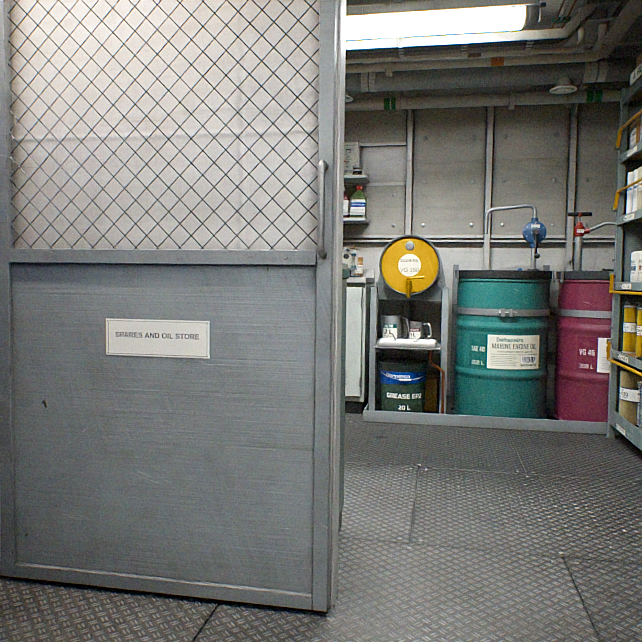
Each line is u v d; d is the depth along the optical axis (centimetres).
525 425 373.3
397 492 262.5
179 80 168.6
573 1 311.5
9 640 152.7
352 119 455.6
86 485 176.8
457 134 442.6
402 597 175.7
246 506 168.3
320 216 153.6
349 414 412.9
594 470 296.8
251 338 165.4
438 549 207.3
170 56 168.7
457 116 441.9
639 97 337.7
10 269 177.0
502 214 440.0
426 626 161.1
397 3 290.5
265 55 164.0
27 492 180.4
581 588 182.2
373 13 292.8
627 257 352.7
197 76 167.7
